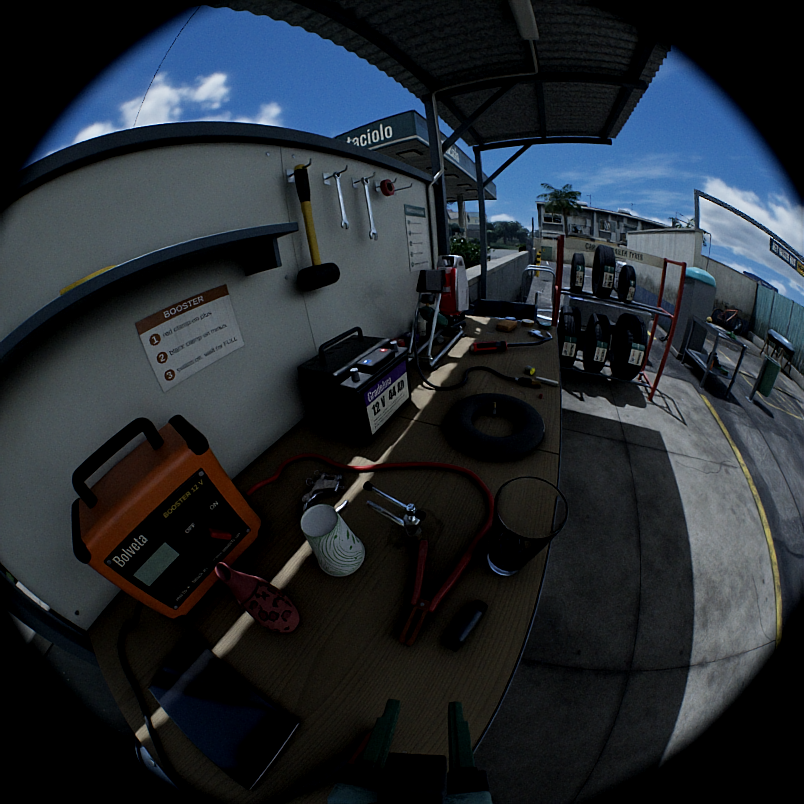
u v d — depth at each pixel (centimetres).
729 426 135.2
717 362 183.1
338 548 31.4
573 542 108.4
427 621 27.6
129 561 17.1
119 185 15.3
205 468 28.8
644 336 171.3
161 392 34.9
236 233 29.6
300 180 43.5
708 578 55.1
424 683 20.1
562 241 172.2
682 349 253.8
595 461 150.3
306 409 70.5
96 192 12.0
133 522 18.8
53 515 13.5
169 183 23.5
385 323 97.3
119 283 18.7
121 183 15.4
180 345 36.7
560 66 36.9
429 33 30.3
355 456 56.5
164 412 35.9
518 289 602.0
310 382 57.6
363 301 82.9
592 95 51.0
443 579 32.7
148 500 21.0
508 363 86.6
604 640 61.3
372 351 60.1
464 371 84.3
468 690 18.6
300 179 43.4
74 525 12.8
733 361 245.4
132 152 13.6
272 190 43.0
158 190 22.4
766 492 62.1
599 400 206.2
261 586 27.7
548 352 92.1
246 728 11.1
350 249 71.2
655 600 64.9
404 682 20.4
